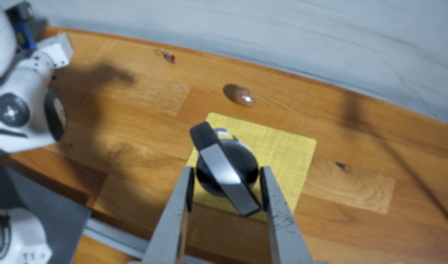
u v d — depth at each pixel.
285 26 0.625
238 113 0.700
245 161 0.186
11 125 0.432
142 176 0.657
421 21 0.448
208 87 0.729
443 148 0.640
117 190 0.648
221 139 0.218
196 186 0.642
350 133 0.670
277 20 0.614
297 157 0.655
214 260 0.584
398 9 0.449
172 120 0.702
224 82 0.731
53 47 0.556
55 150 0.689
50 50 0.558
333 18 0.547
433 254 0.545
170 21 0.734
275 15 0.600
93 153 0.682
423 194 0.604
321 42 0.636
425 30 0.465
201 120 0.699
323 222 0.601
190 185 0.177
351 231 0.589
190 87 0.731
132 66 0.764
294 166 0.648
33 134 0.485
